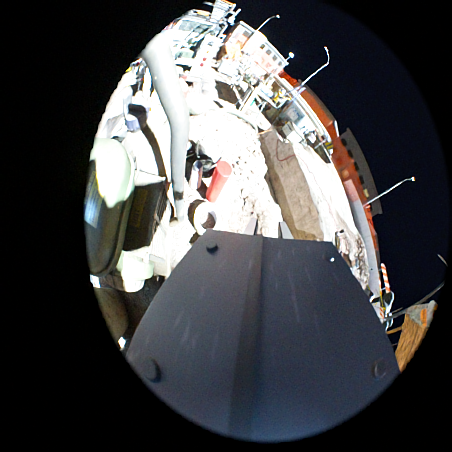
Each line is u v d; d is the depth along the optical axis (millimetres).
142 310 99
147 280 157
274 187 1590
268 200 630
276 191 1576
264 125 3384
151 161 114
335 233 1579
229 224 457
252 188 590
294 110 3324
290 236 105
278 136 1505
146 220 79
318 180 1781
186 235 316
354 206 4769
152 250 88
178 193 140
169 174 185
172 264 248
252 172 621
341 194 3147
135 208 65
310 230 1300
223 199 472
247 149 652
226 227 444
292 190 1442
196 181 350
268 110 4075
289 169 1442
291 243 57
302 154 1463
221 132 562
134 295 94
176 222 233
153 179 94
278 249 51
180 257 277
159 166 139
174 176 108
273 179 1596
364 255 2555
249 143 670
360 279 2118
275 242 56
